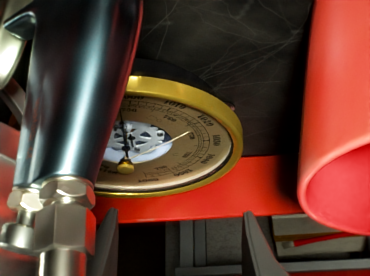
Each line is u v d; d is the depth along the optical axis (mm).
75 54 188
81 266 174
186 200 494
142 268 3232
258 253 234
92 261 229
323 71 315
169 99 382
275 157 500
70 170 181
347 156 364
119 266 3207
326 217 345
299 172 314
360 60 299
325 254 2363
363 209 359
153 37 388
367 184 364
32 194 189
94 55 187
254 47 396
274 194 489
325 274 1706
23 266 216
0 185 222
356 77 296
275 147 493
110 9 191
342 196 355
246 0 363
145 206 496
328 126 297
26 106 200
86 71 186
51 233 173
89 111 185
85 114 184
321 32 329
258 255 233
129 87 376
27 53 399
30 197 189
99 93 186
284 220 1846
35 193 189
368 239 2073
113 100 189
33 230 187
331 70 310
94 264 227
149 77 381
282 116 458
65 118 184
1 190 222
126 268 3230
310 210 333
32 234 187
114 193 482
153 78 381
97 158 186
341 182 357
